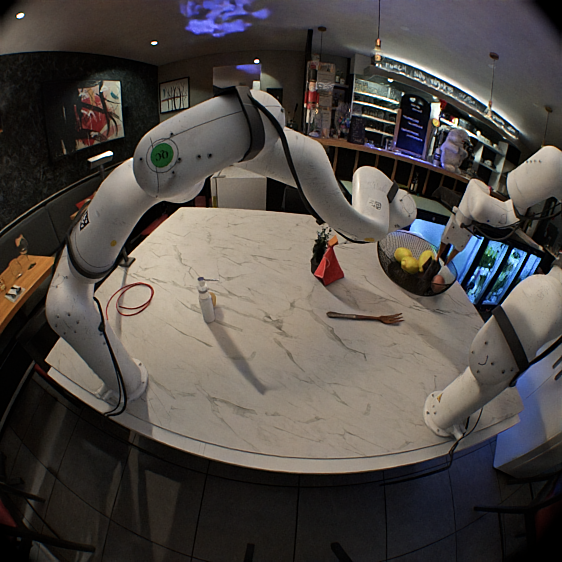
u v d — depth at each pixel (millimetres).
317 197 326
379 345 561
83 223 224
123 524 439
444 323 618
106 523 401
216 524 574
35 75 582
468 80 1354
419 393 433
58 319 219
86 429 773
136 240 2435
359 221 322
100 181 1890
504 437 622
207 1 910
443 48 1010
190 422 381
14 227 873
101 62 1298
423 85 1867
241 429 384
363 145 1446
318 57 2199
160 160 185
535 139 1432
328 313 642
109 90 1626
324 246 745
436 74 1696
